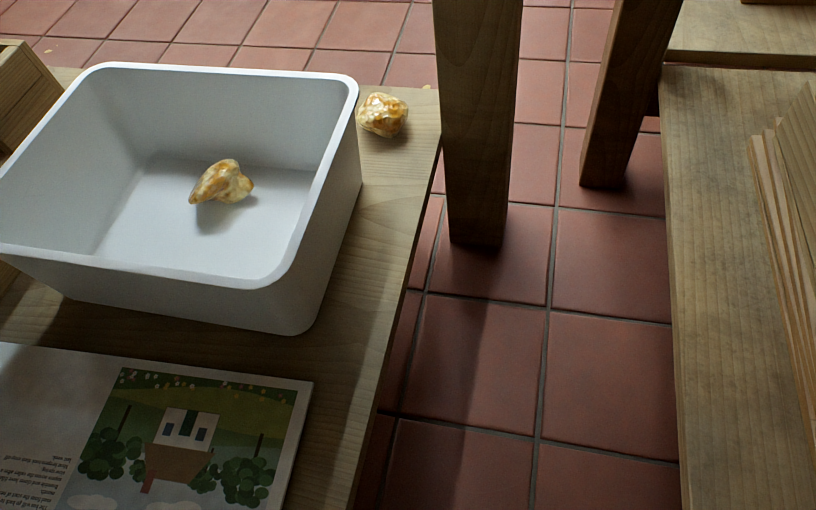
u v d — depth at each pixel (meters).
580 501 0.528
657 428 0.559
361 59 0.960
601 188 0.744
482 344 0.632
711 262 0.440
